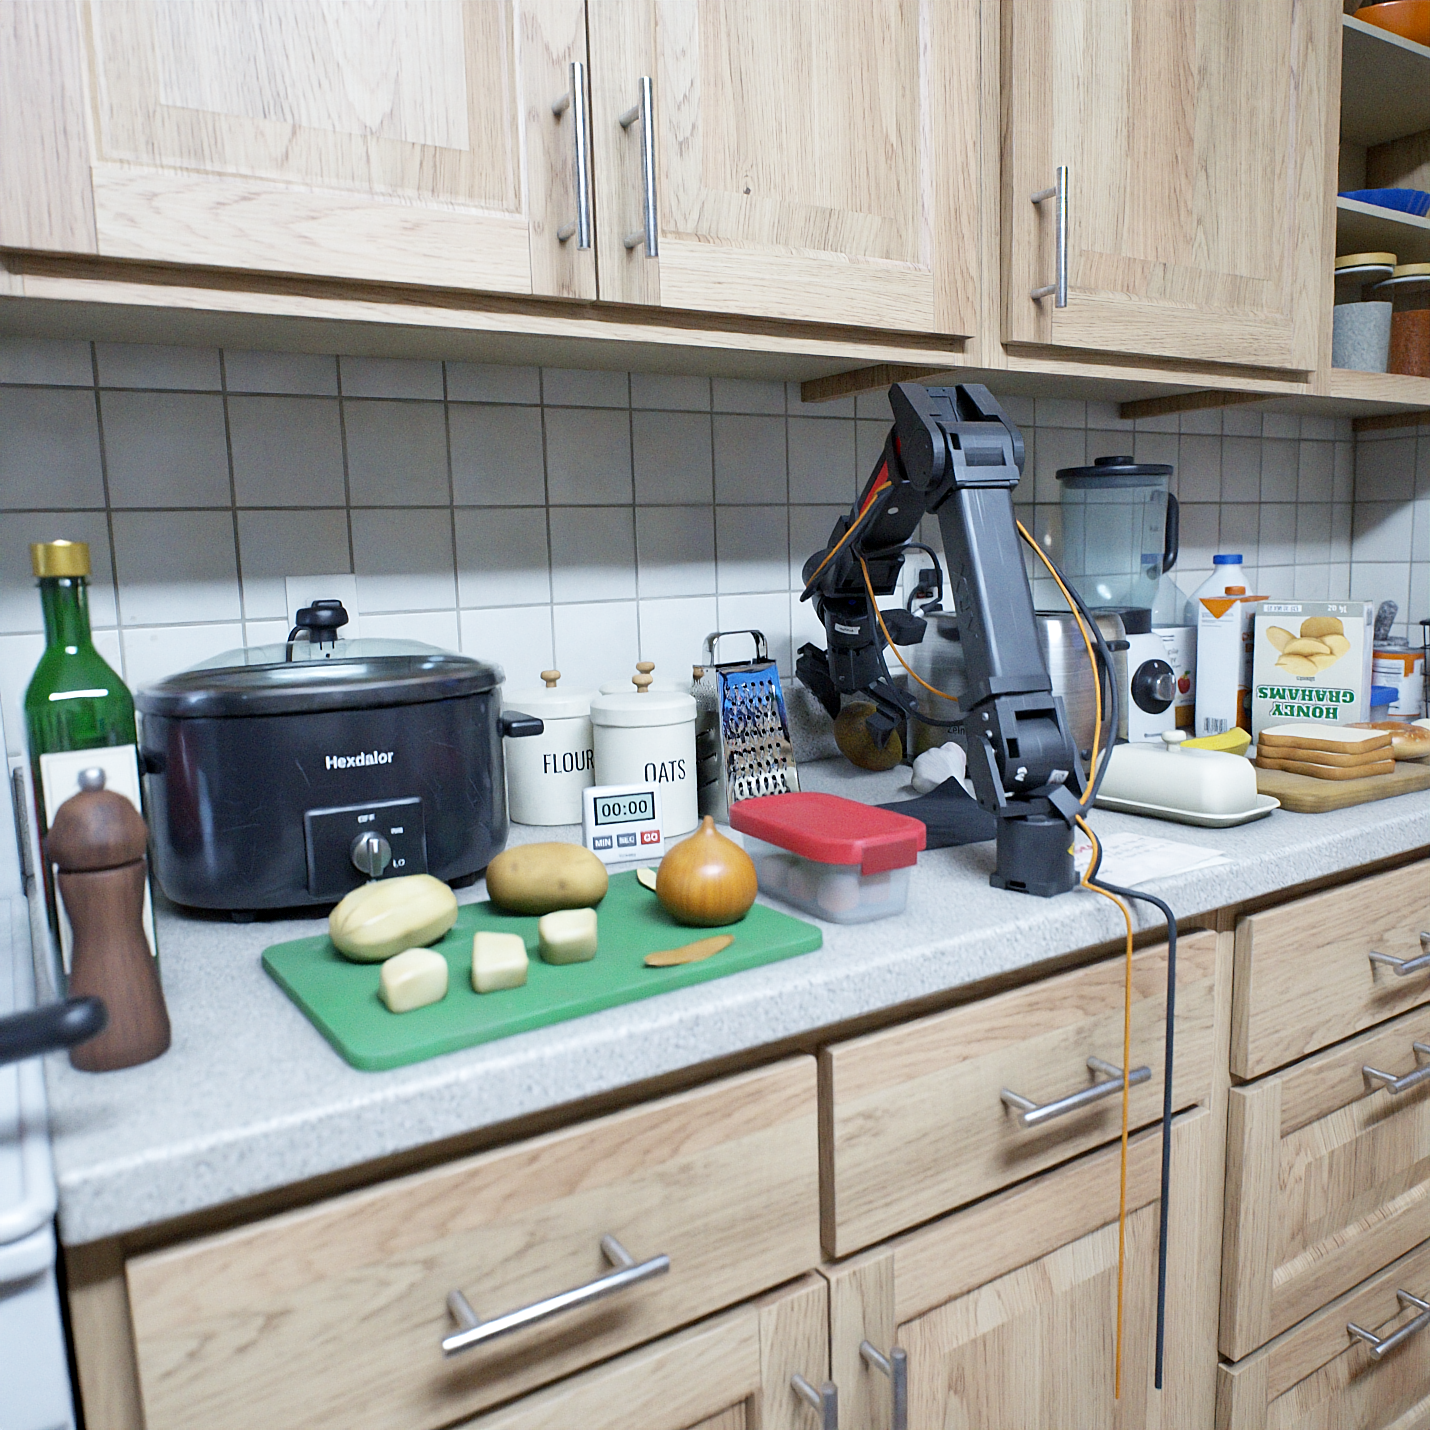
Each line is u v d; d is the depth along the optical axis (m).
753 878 0.824
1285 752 1.264
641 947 0.784
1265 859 1.005
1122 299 1.283
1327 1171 1.145
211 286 0.819
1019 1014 0.880
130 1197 0.545
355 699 0.873
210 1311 0.584
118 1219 0.543
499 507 1.267
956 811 1.190
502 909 0.877
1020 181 1.185
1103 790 1.196
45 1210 0.506
